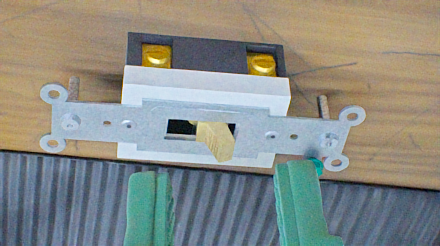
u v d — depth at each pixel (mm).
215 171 351
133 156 309
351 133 341
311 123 300
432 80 324
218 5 297
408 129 341
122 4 295
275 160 350
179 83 289
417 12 302
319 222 242
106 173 346
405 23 305
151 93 289
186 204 360
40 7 295
